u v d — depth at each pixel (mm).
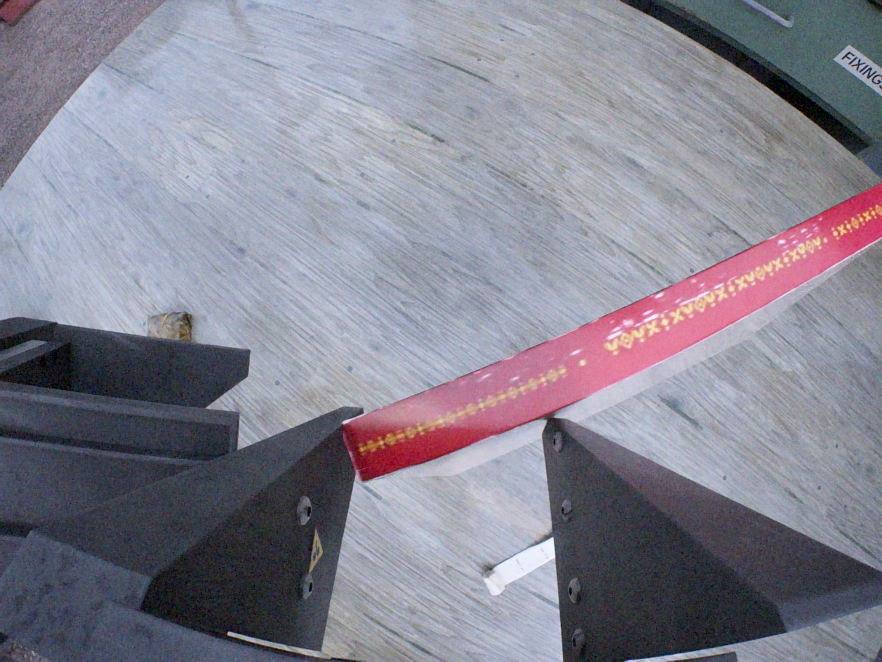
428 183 377
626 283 347
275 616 51
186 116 422
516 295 350
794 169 367
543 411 91
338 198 379
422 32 427
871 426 297
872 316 323
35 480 58
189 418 72
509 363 94
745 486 299
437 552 307
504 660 281
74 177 419
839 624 254
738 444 309
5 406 54
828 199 357
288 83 419
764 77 704
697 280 90
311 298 359
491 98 397
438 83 405
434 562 305
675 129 382
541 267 354
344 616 296
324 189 382
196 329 359
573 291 348
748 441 308
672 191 365
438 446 93
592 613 62
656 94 393
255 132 405
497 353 340
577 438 92
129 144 421
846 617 254
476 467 321
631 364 89
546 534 306
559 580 85
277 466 61
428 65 412
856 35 356
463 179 376
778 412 311
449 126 391
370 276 360
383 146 389
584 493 79
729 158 372
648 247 354
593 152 378
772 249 88
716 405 318
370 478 94
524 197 369
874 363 311
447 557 306
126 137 425
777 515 289
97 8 1672
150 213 393
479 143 385
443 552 307
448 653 285
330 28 439
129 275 377
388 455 94
